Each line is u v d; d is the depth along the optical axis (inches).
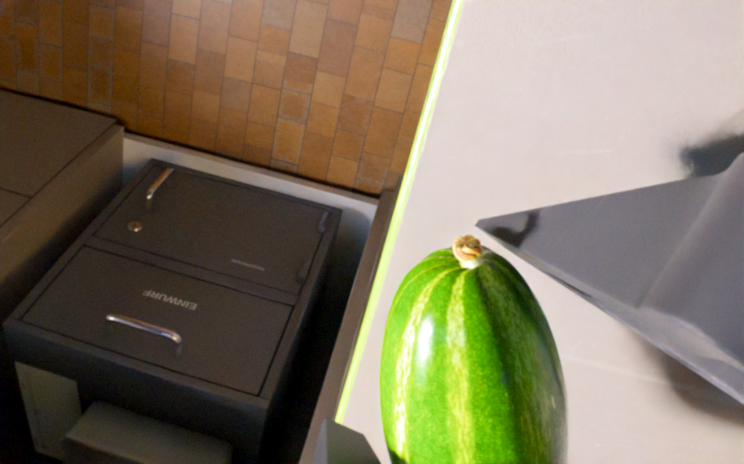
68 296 36.52
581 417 7.56
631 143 5.70
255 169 49.53
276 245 44.44
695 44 5.13
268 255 43.41
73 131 46.90
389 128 47.29
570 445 7.84
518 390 4.25
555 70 5.48
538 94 5.62
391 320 4.49
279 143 49.39
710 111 5.41
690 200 3.02
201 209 45.93
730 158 5.59
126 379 34.10
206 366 34.77
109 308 36.53
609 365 7.08
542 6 5.21
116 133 47.89
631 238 3.28
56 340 33.71
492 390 4.18
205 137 50.14
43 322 34.53
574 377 7.25
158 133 50.62
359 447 5.32
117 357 33.80
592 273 3.41
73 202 43.89
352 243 51.08
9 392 40.84
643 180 5.87
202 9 44.68
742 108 5.33
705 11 4.97
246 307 39.06
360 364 7.66
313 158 49.60
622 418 7.47
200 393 33.59
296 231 46.17
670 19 5.07
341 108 47.07
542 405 4.40
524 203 6.20
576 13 5.19
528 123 5.78
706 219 2.51
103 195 48.58
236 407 33.68
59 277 37.56
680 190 3.13
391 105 46.33
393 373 4.48
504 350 4.14
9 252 37.04
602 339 6.90
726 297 2.27
